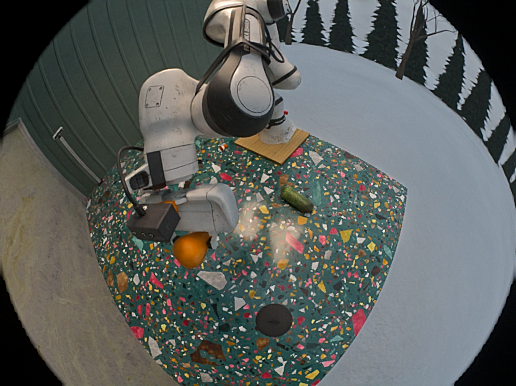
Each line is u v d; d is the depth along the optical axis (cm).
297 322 41.8
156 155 19.0
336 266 49.5
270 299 46.5
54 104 41.2
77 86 57.0
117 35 52.3
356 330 37.0
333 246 53.1
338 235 54.9
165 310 45.1
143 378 21.0
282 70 45.3
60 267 25.4
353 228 55.5
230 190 26.8
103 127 116.4
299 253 53.3
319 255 52.1
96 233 63.4
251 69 15.3
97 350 16.4
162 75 15.4
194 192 24.0
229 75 14.3
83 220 64.0
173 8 69.1
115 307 42.4
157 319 43.1
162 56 117.5
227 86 14.5
